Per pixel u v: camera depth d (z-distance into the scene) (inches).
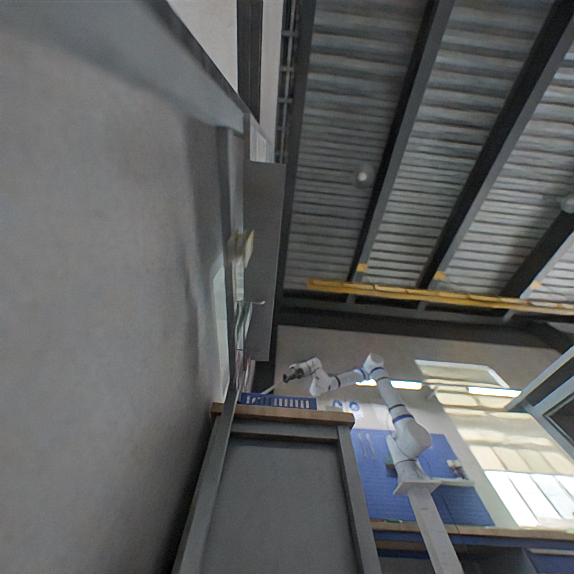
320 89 144.14
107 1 4.66
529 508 101.26
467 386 130.05
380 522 67.67
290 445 32.76
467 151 160.52
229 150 15.84
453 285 217.98
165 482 21.45
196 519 20.09
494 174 150.27
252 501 26.99
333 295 226.30
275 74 89.86
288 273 217.88
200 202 23.47
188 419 26.24
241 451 31.46
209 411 35.79
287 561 23.21
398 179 168.77
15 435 8.05
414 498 50.20
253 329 30.70
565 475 111.43
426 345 185.13
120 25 5.05
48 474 9.45
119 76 6.49
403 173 169.11
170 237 17.86
